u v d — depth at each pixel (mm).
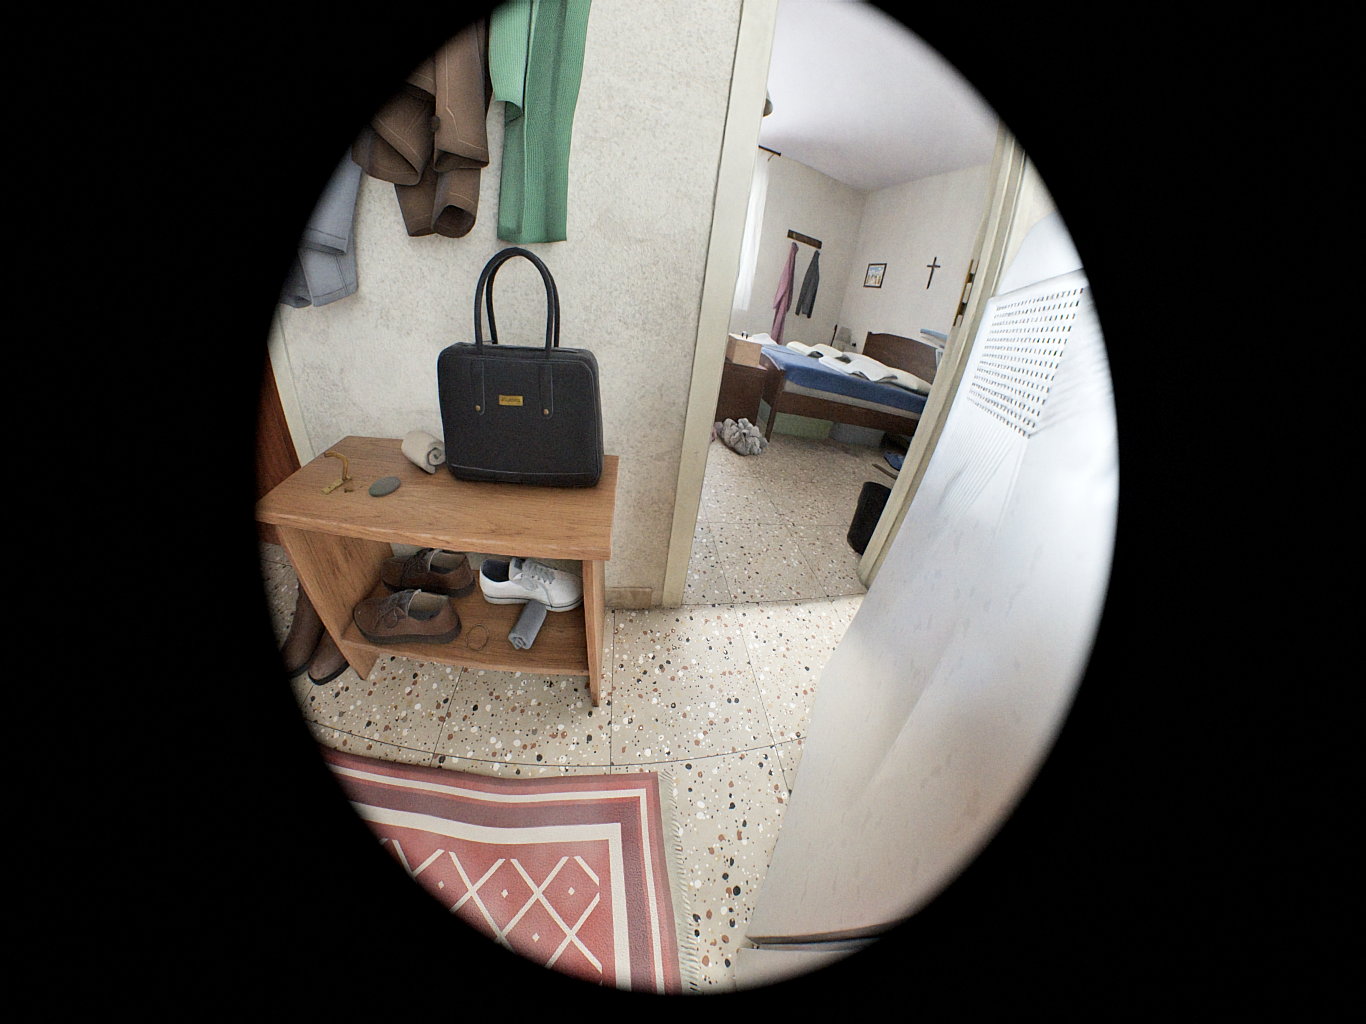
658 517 789
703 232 529
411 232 381
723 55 396
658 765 575
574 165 447
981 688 179
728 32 378
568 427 484
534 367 441
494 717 576
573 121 415
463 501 455
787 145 2846
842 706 488
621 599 881
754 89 419
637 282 551
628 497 750
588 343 585
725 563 1135
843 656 621
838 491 1794
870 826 232
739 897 398
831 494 1745
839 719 472
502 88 279
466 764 484
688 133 451
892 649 385
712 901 390
